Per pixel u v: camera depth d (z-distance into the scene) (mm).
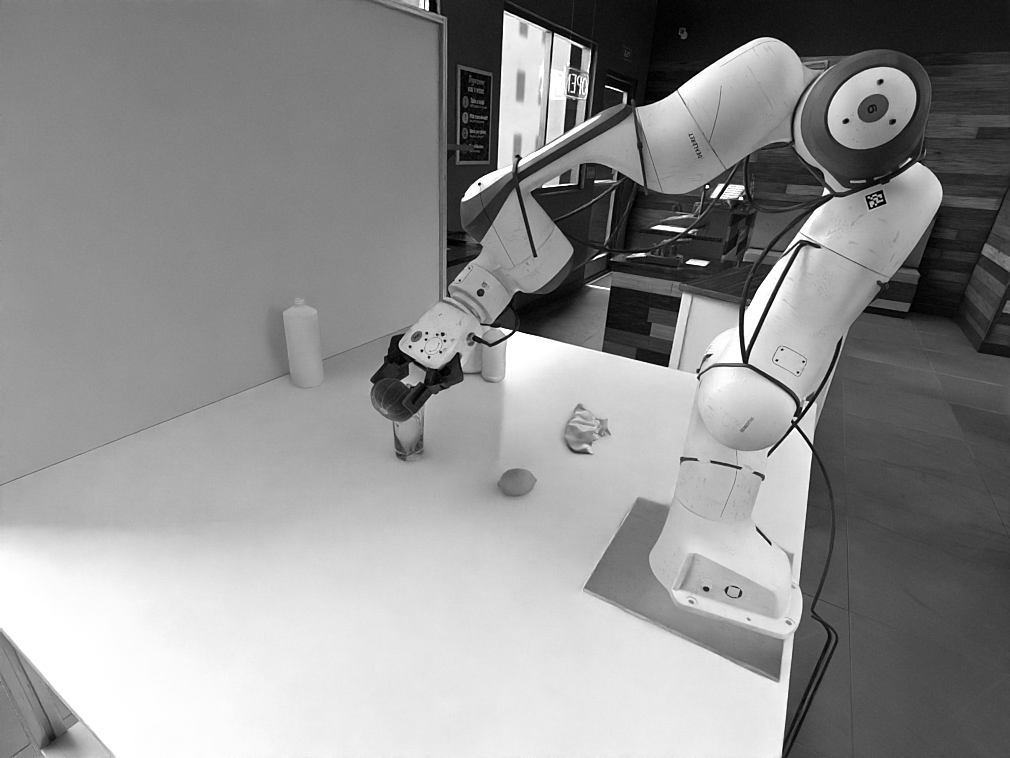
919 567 2036
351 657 684
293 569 817
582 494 1026
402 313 1843
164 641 693
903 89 461
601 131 612
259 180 1262
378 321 1747
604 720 623
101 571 796
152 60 1013
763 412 589
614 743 599
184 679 646
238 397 1334
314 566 825
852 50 5079
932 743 1421
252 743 582
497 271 781
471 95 3342
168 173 1087
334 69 1364
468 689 651
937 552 2120
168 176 1088
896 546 2141
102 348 1062
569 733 607
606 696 650
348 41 1379
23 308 938
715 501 727
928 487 2541
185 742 580
